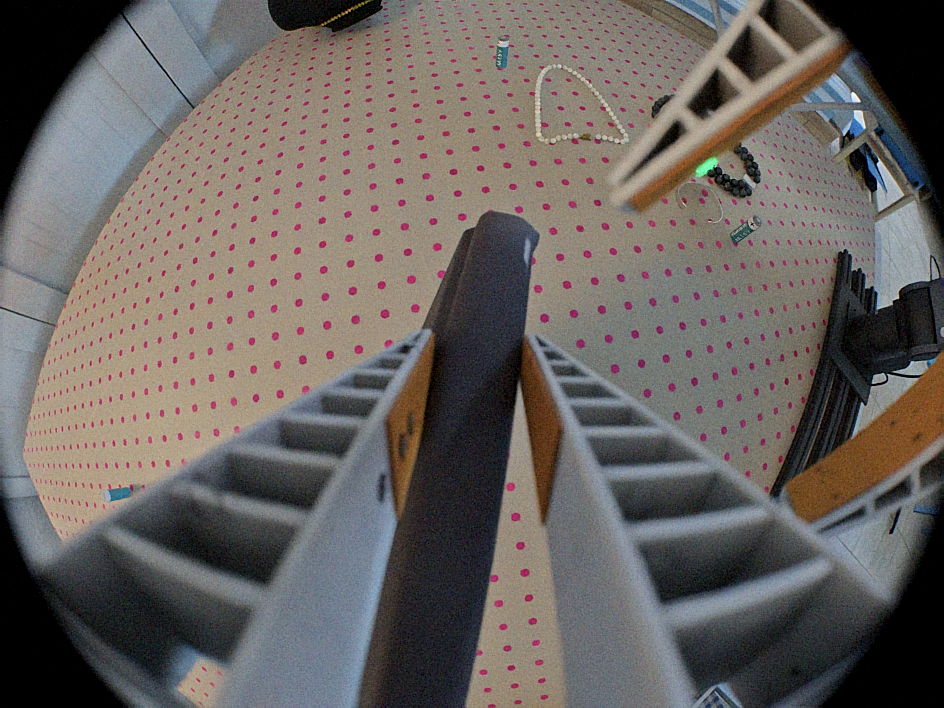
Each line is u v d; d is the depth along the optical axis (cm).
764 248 36.3
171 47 31.7
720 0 80.5
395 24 41.6
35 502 40.8
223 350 33.9
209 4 31.1
